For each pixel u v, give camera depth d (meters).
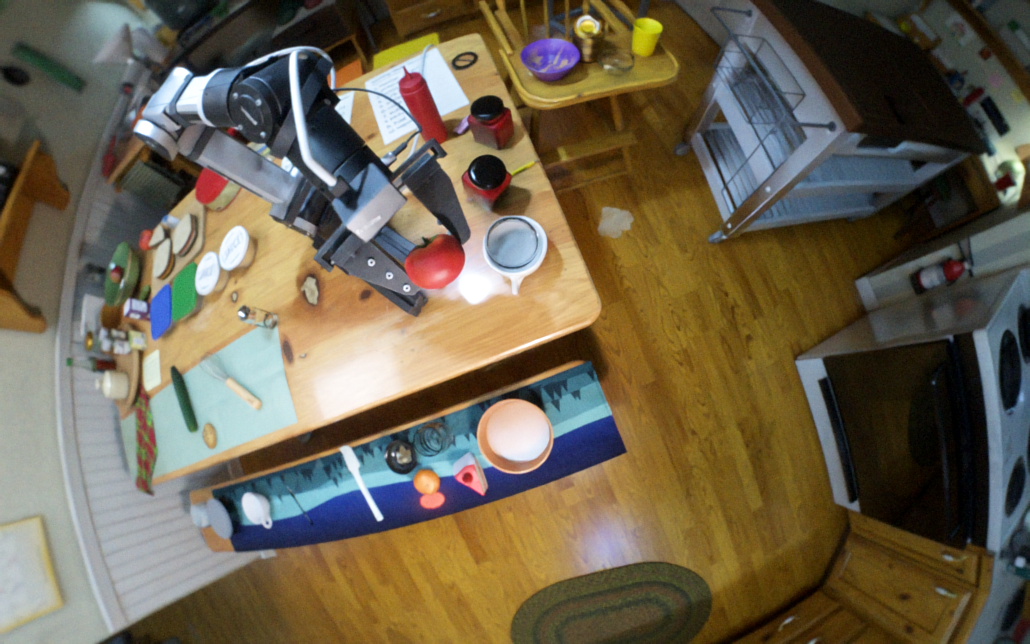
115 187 0.567
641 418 1.308
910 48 0.668
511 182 0.644
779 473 1.281
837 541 1.221
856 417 0.993
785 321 1.396
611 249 1.418
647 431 1.300
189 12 0.565
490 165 0.537
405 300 0.564
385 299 0.597
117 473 0.456
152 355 0.540
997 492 0.401
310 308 0.588
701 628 1.137
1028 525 0.344
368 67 1.587
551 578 1.183
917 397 0.699
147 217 0.834
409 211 0.628
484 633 1.116
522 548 1.203
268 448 1.208
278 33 1.025
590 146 1.111
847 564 1.027
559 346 1.345
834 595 0.985
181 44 0.623
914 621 0.529
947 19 0.722
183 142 0.213
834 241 1.480
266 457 1.199
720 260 1.430
